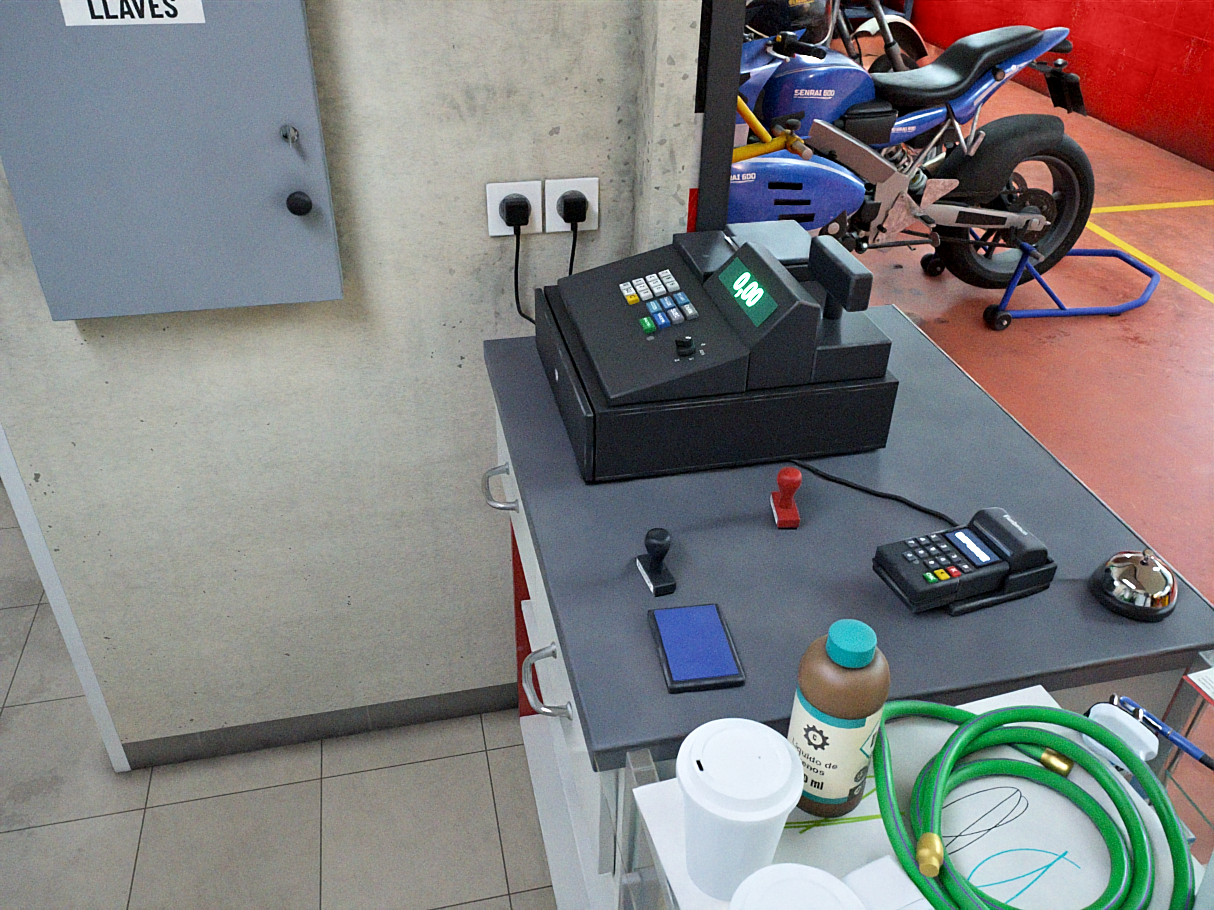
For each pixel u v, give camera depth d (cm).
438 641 201.2
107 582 175.7
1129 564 106.1
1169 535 273.2
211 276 142.7
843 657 76.4
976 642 102.4
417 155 147.7
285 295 146.8
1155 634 104.0
